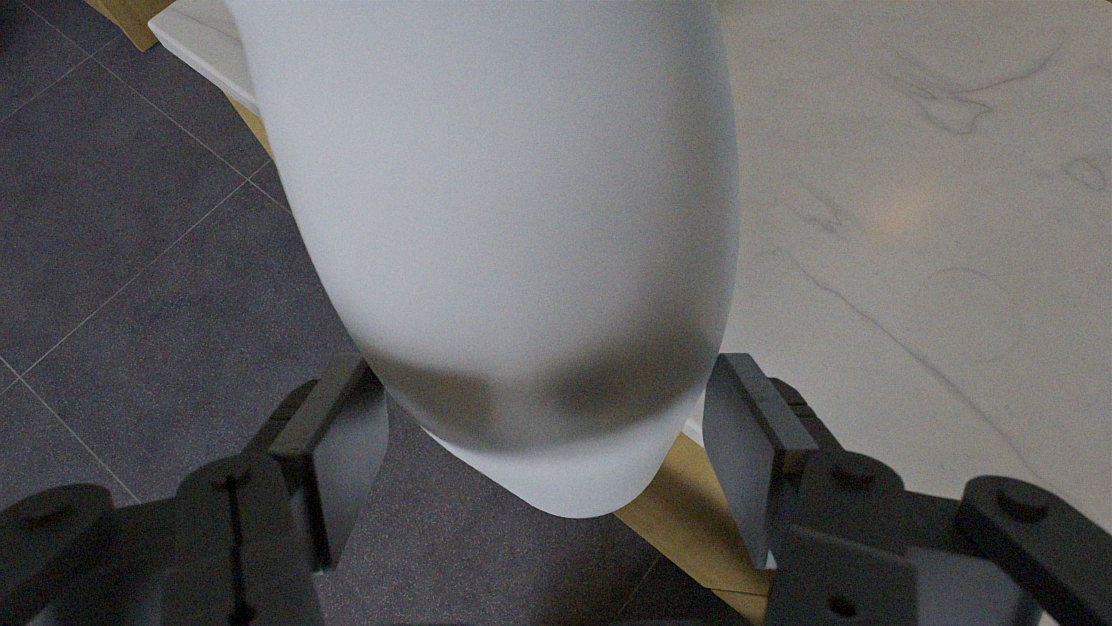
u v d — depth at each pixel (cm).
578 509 19.4
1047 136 39.9
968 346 34.7
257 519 7.2
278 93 5.0
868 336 35.0
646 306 7.0
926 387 33.9
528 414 8.3
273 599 5.5
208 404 121.2
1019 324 35.2
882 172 39.1
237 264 132.5
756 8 44.3
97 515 7.2
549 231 5.5
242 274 131.6
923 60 42.3
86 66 153.7
